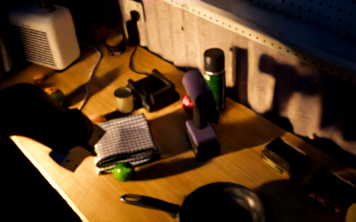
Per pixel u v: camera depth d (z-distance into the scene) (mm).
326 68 1042
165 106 1420
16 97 777
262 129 1296
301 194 1096
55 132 846
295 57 1102
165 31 1577
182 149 1257
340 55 906
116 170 1139
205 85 1113
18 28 1569
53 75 1618
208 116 1045
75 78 1591
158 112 1398
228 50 1357
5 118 782
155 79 1492
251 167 1181
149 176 1185
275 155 1140
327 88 1103
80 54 1722
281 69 1202
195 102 1092
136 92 1424
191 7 1335
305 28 1004
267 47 1219
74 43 1619
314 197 1068
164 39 1599
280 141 1201
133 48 1726
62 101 1421
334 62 891
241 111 1369
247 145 1248
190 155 1235
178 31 1513
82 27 1902
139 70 1599
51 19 1501
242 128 1307
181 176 1175
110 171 1194
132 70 1595
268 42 1151
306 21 1024
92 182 1184
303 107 1208
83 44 1774
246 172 1168
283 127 1324
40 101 799
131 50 1716
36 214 2056
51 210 2050
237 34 1269
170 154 1245
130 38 1793
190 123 1234
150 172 1196
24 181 1984
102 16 1916
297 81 1175
